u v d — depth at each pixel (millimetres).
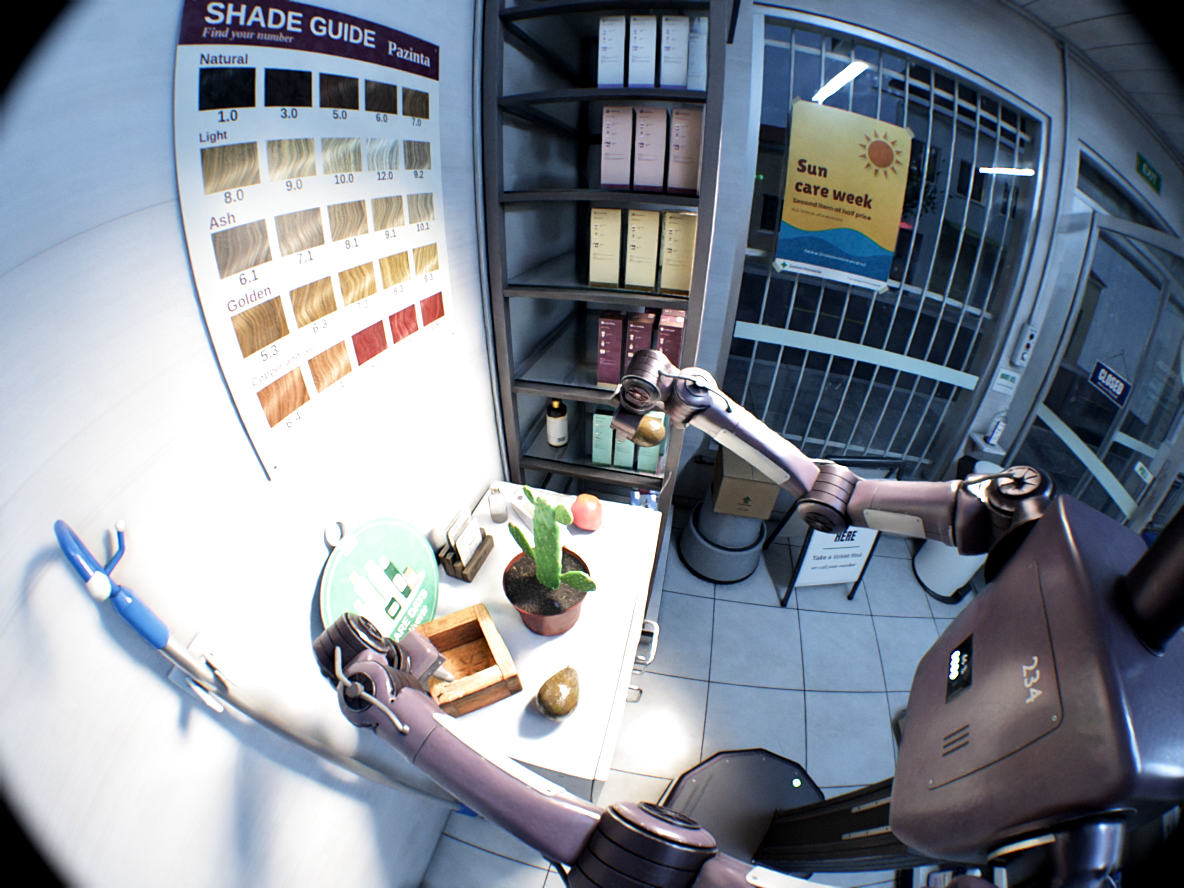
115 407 175
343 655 322
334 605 461
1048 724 101
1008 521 281
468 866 746
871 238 1212
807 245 1311
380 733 264
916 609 1512
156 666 199
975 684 202
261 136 236
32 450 91
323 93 279
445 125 522
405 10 314
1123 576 112
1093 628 101
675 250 708
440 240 610
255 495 352
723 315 1534
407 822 650
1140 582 86
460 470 853
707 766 884
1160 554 73
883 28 668
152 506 220
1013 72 506
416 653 426
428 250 586
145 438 210
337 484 491
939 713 229
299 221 331
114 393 172
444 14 385
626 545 836
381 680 293
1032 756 100
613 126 592
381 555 562
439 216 587
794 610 1591
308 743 355
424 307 615
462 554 715
